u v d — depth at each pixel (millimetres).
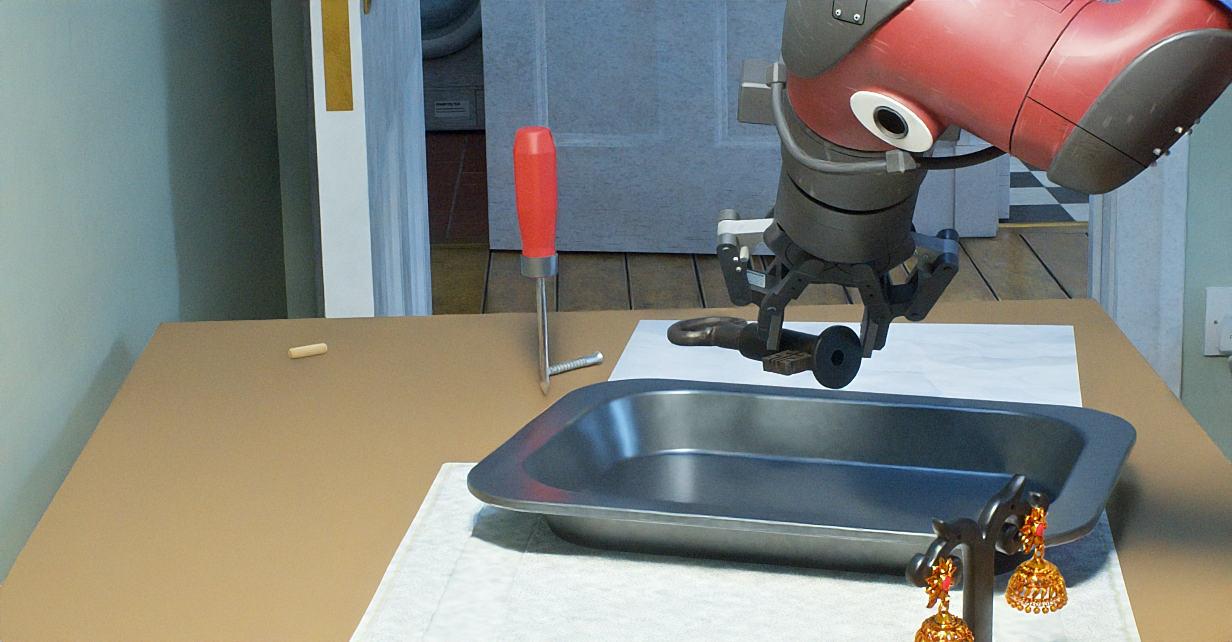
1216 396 3343
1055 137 1233
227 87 2769
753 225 1456
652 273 5477
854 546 1465
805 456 1680
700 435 1703
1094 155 1228
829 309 2090
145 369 1955
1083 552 1504
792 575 1477
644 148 5572
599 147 5589
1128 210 3265
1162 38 1208
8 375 1675
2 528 1645
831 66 1278
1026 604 1287
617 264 5564
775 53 5485
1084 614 1407
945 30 1238
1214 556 1505
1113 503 1602
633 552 1516
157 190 2290
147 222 2232
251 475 1693
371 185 2366
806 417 1683
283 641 1404
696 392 1706
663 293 5303
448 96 7082
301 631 1418
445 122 7100
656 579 1475
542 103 5598
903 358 1940
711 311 2092
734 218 1462
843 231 1393
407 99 3081
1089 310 2071
